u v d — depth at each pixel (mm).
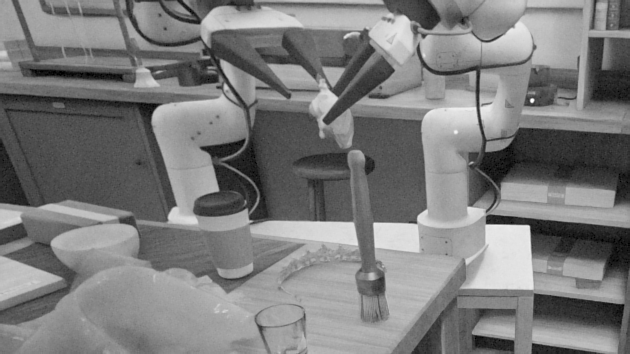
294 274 798
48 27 2662
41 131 2225
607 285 2072
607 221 1855
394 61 611
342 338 651
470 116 1032
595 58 1906
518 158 2381
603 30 1694
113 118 2113
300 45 712
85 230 801
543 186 1971
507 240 1247
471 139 1041
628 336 2347
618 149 2264
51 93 2082
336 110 646
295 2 2303
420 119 1790
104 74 2355
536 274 2146
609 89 2165
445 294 790
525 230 1303
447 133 1028
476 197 1993
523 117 1709
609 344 2115
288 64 2146
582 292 2020
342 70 1937
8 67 2386
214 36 650
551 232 2507
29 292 712
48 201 2397
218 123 1067
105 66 2153
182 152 1049
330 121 654
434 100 1900
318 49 1960
